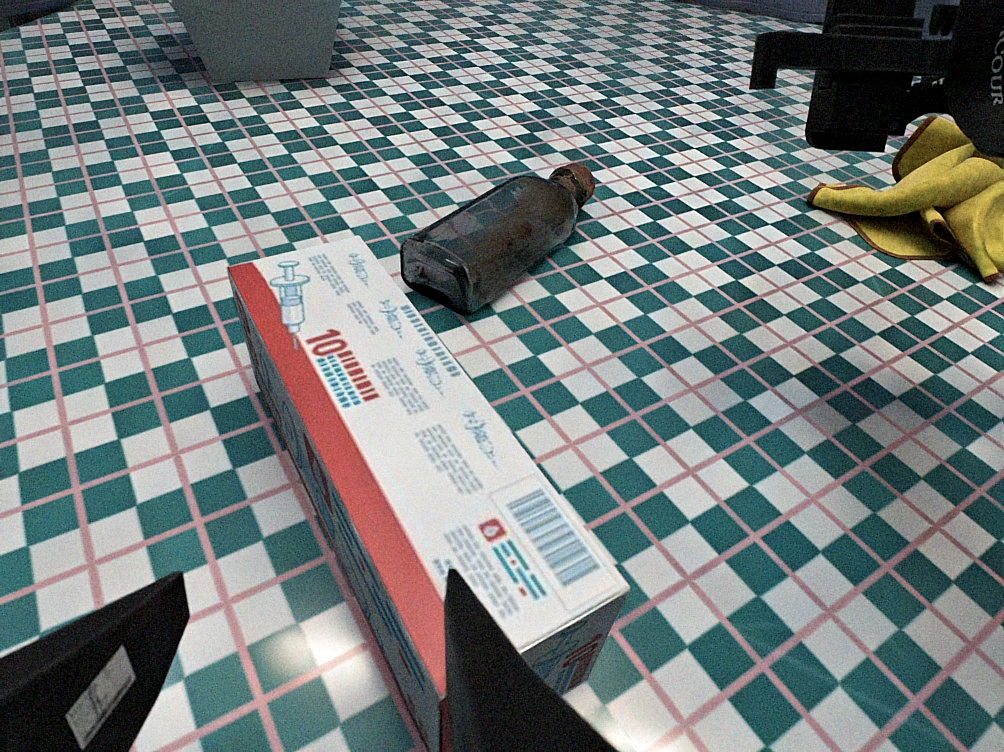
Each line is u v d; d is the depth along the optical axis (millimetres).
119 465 234
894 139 530
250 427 252
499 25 663
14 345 274
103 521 217
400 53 577
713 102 553
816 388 296
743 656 202
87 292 303
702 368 300
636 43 658
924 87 212
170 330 289
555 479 246
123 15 599
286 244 345
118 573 204
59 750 86
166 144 417
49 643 91
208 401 260
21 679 81
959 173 373
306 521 224
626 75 583
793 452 266
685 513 240
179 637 116
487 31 645
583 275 346
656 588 217
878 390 299
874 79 215
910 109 213
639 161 454
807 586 222
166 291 308
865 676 200
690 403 282
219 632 194
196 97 474
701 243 381
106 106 452
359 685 186
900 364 314
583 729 72
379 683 187
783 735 185
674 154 468
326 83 512
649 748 180
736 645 204
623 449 260
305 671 188
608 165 445
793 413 283
